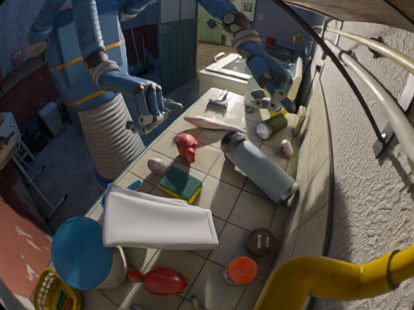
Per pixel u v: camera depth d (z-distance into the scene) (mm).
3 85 877
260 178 457
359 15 165
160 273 285
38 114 1609
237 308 282
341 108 325
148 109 424
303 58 1683
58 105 1898
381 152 140
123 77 395
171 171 493
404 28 66
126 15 732
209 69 1035
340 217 195
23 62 967
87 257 230
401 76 105
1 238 244
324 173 299
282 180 431
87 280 200
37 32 346
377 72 170
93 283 198
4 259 177
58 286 235
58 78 613
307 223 282
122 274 286
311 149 461
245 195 490
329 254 175
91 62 405
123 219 284
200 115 736
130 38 2594
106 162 1123
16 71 1003
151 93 412
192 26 2334
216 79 1012
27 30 841
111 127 997
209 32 4819
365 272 55
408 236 60
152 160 485
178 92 2640
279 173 443
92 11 324
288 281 64
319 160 357
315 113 542
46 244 701
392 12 53
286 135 685
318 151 387
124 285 296
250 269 288
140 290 295
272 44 2071
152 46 3041
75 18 307
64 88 661
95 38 377
